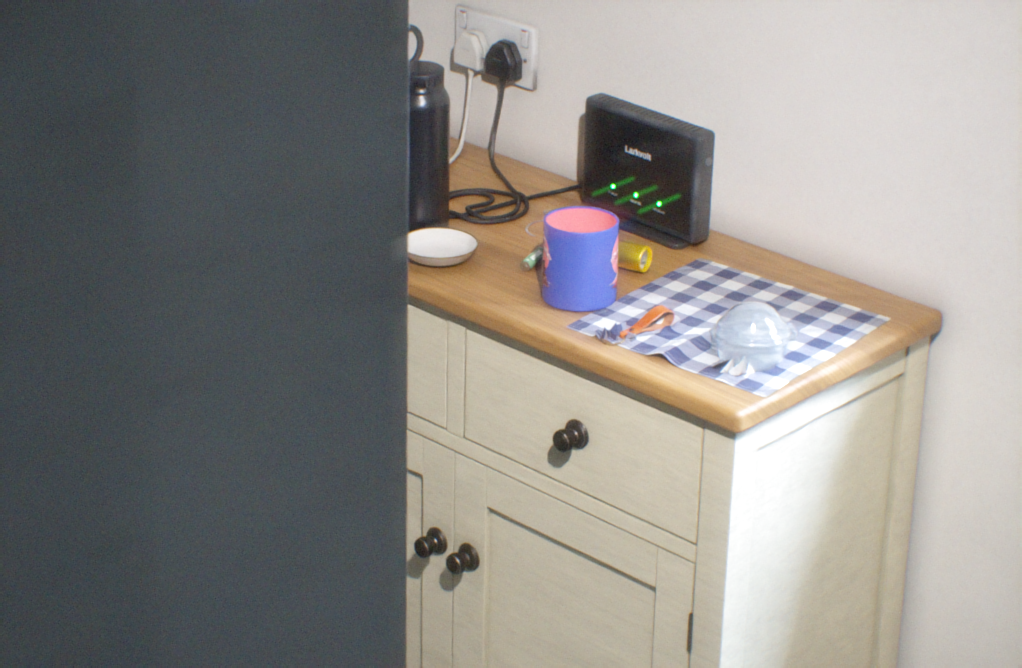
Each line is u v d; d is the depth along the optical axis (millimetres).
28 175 220
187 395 336
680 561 2811
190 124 321
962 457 2972
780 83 2997
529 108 3314
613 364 2771
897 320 2890
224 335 337
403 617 386
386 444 370
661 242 3080
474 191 3223
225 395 341
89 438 235
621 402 2801
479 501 3030
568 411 2868
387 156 351
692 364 2766
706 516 2758
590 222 2935
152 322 327
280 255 341
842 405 2859
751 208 3090
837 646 3028
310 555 365
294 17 329
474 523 3049
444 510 3083
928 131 2864
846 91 2930
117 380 236
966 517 2995
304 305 347
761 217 3083
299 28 330
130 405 238
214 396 340
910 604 3100
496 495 3004
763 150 3048
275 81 330
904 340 2869
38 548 235
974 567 3010
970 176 2841
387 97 347
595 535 2899
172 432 336
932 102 2847
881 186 2936
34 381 228
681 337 2826
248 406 345
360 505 370
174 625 348
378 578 379
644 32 3128
